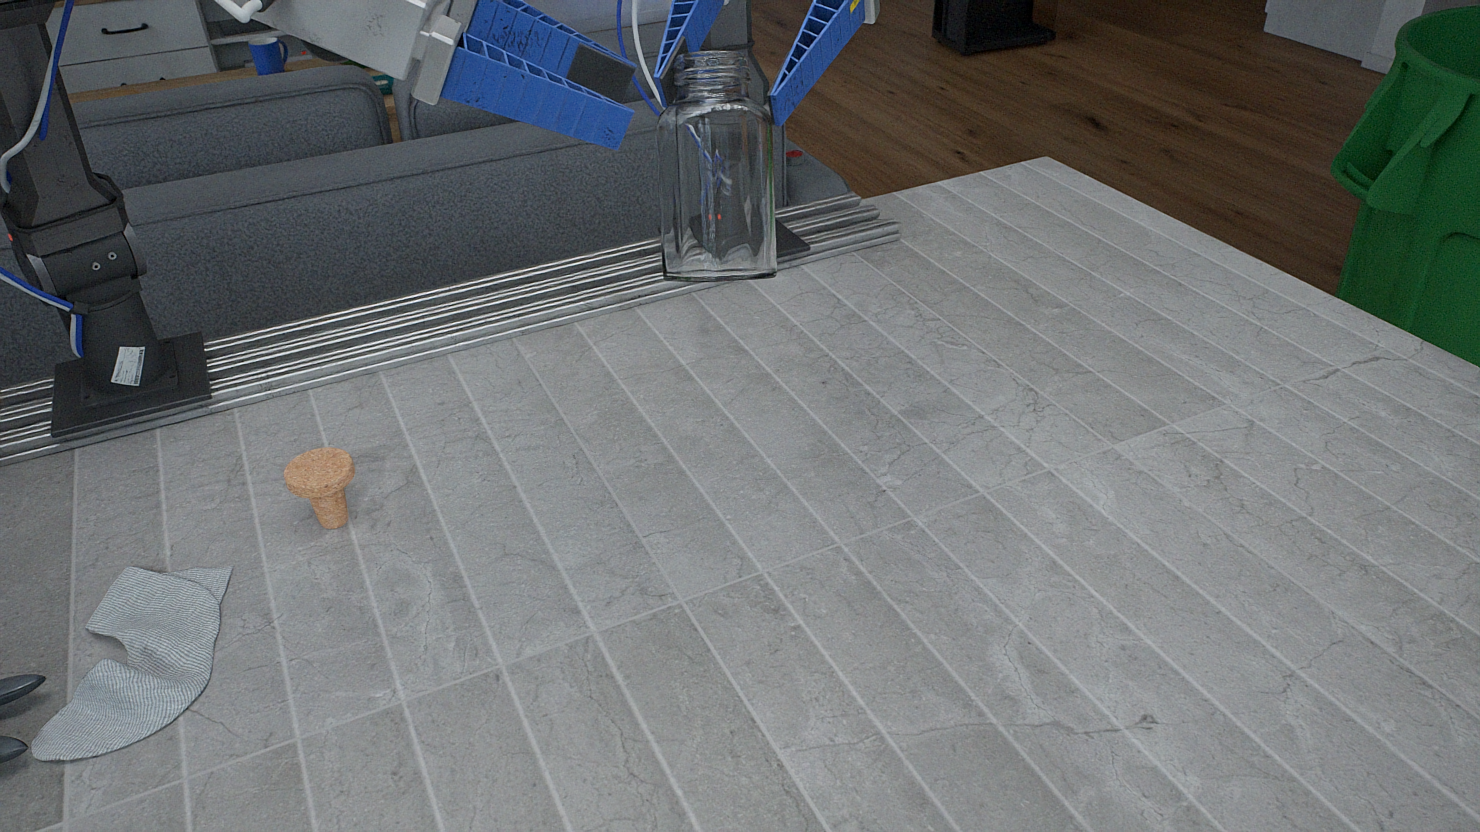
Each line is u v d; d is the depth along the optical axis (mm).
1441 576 770
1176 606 753
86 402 956
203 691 717
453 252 1645
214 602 778
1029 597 765
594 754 665
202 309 1537
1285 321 1066
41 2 741
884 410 961
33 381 1007
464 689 711
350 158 1598
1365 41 4195
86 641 758
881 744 665
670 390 999
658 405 979
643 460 911
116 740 682
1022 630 739
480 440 943
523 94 511
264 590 795
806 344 1059
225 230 1499
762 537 826
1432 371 985
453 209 1612
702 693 702
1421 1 3909
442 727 686
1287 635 728
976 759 654
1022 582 777
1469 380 971
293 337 1081
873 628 745
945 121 3826
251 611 778
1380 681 694
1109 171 3411
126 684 689
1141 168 3422
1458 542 798
